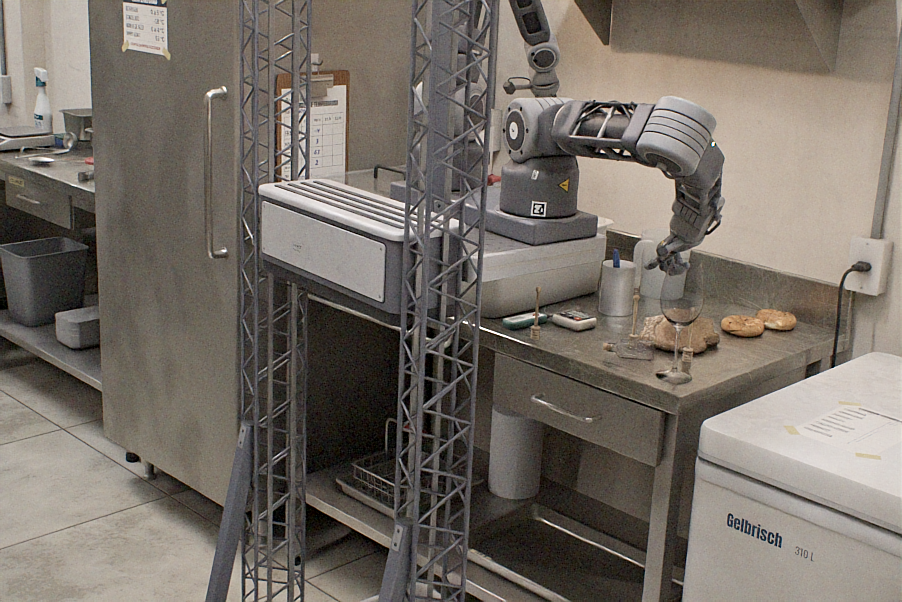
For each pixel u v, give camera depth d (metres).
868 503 1.901
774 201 2.779
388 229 1.984
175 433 3.417
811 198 2.712
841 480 1.929
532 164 2.177
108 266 3.531
